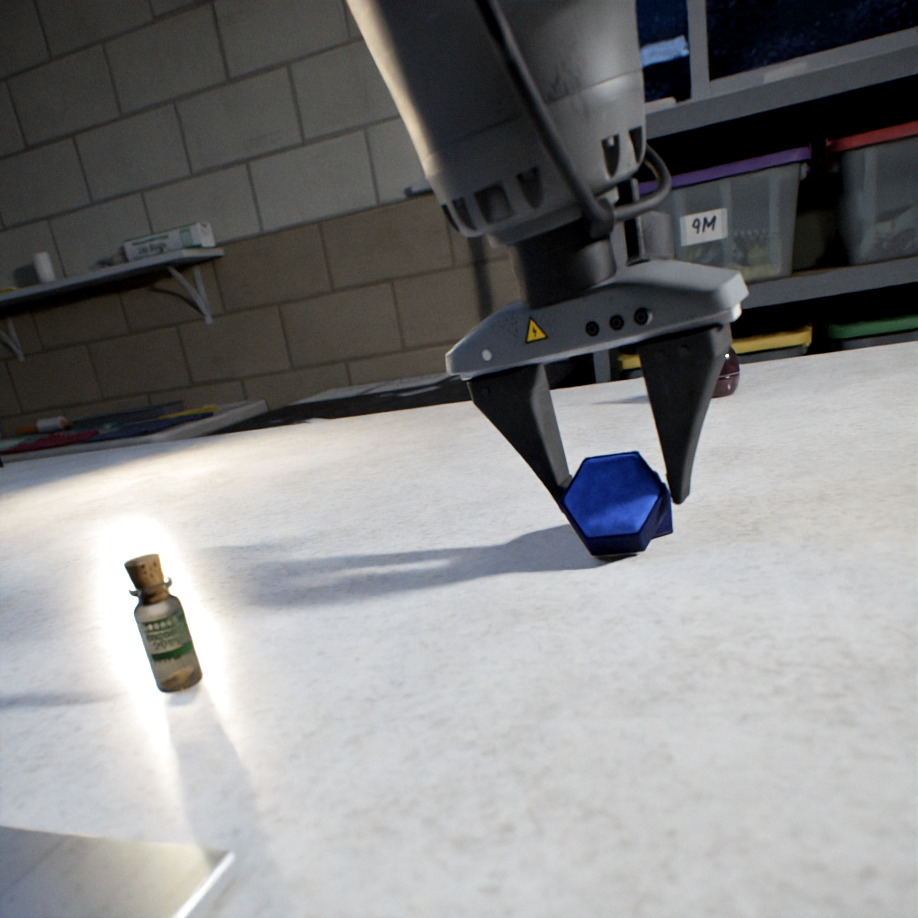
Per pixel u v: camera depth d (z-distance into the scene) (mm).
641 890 207
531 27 314
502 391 443
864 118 1950
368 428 1097
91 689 401
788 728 263
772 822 222
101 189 2697
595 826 234
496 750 282
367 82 2293
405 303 2500
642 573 414
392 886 225
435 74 333
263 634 430
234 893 235
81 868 244
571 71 324
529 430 449
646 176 2152
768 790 235
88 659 442
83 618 515
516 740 285
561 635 361
